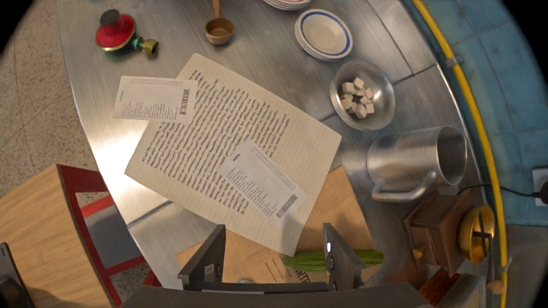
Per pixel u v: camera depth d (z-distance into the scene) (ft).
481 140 1.274
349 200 1.425
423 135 1.085
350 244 1.420
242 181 1.285
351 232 1.423
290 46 1.385
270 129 1.333
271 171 1.324
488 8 0.817
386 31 1.600
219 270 0.467
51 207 0.992
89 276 1.034
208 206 1.237
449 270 1.256
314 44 1.348
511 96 0.998
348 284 0.339
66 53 1.038
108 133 1.121
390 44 1.599
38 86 3.272
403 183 1.251
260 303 0.248
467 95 1.228
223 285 0.311
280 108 1.352
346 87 1.337
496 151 1.292
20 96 3.132
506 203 1.333
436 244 1.346
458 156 1.103
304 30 1.326
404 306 0.213
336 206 1.402
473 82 1.241
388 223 1.513
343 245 0.400
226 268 1.239
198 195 1.230
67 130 3.491
